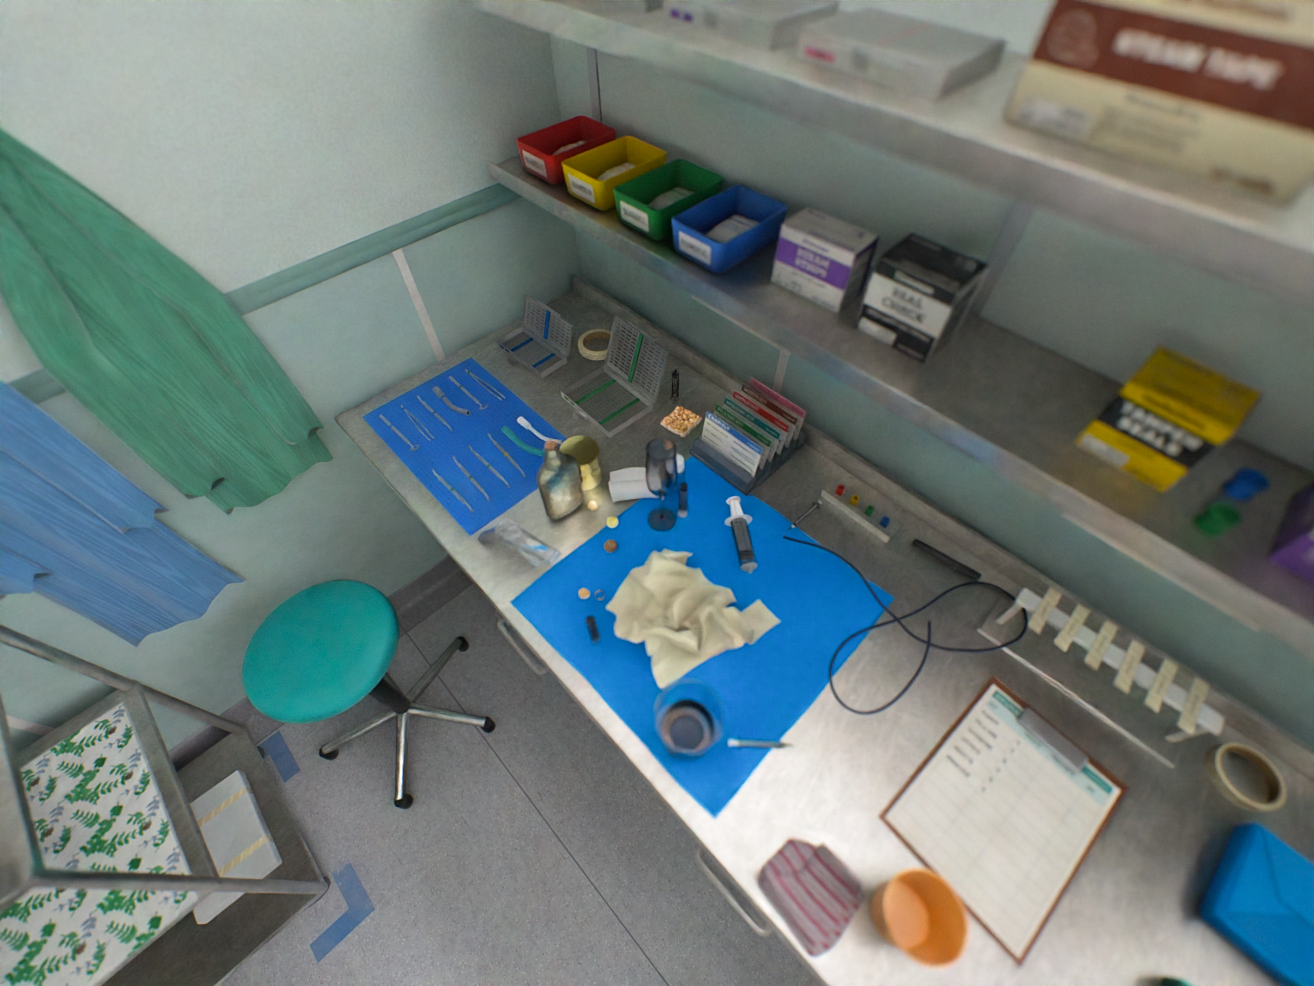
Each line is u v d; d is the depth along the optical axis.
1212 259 0.423
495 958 1.407
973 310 0.876
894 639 0.974
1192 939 0.726
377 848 1.550
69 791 1.137
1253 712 0.854
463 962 1.403
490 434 1.255
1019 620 0.985
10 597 1.091
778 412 1.163
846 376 0.805
